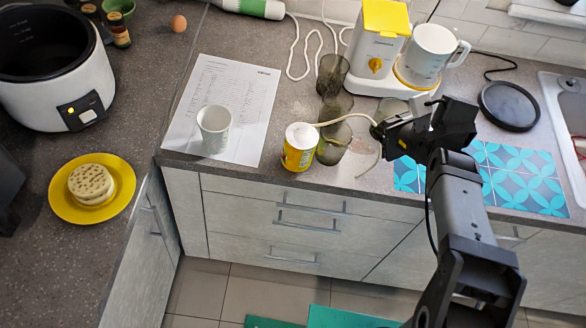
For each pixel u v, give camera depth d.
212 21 1.211
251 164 0.959
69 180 0.833
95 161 0.894
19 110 0.852
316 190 0.984
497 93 1.184
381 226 1.162
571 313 1.660
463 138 0.649
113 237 0.823
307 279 1.750
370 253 1.349
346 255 1.390
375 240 1.252
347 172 0.985
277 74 1.129
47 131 0.916
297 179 0.955
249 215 1.200
